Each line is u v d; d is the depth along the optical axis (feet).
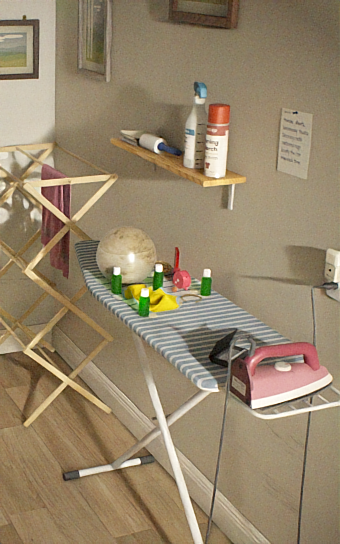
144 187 11.225
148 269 9.708
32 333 14.634
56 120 13.707
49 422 12.752
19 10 12.980
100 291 9.651
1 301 14.561
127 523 10.551
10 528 10.454
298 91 8.097
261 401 7.252
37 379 13.998
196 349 8.293
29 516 10.671
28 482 11.339
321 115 7.841
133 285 9.449
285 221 8.543
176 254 9.942
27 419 12.584
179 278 9.678
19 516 10.670
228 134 8.959
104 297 9.490
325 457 8.445
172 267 10.810
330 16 7.561
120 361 12.643
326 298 8.114
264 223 8.874
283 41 8.205
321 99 7.812
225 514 10.299
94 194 11.703
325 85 7.738
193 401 9.243
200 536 9.336
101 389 13.322
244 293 9.386
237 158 9.172
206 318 8.974
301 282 8.434
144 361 9.972
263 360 8.081
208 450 10.573
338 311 7.979
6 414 12.962
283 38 8.199
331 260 7.796
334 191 7.813
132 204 11.611
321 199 7.994
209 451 10.553
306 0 7.825
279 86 8.351
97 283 9.876
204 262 10.078
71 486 11.262
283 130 8.371
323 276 8.113
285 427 9.004
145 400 12.034
